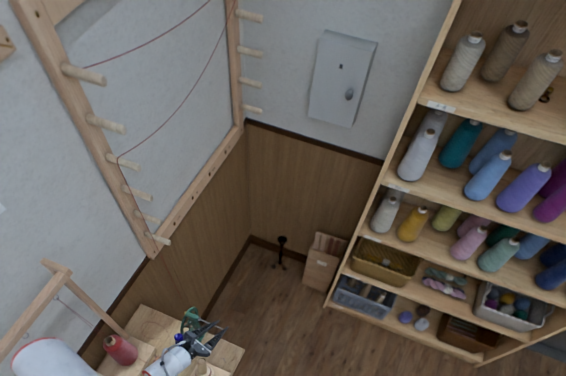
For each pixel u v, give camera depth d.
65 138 0.757
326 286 2.182
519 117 0.892
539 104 0.912
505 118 0.891
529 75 0.830
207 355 0.967
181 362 0.912
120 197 0.950
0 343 0.699
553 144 1.107
